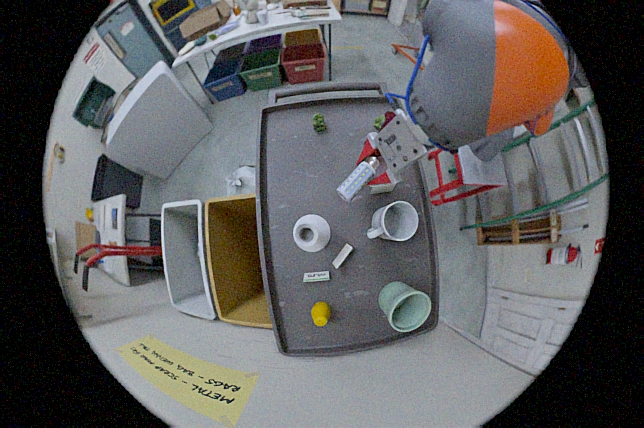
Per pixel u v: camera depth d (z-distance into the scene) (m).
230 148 1.442
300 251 0.408
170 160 1.279
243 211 0.817
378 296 0.377
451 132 0.139
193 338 0.319
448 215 1.285
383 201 0.435
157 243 0.979
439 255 1.206
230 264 0.651
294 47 1.380
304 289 0.384
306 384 0.217
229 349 0.322
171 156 1.261
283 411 0.122
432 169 1.384
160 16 0.862
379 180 0.304
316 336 0.350
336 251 0.407
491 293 0.985
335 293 0.382
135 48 0.833
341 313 0.368
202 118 1.291
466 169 0.587
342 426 0.084
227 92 1.490
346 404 0.146
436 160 1.265
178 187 1.359
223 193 1.343
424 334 0.334
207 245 0.538
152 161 1.083
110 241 0.458
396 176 0.270
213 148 1.448
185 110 1.076
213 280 0.507
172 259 0.560
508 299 0.737
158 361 0.125
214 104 1.587
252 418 0.084
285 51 1.405
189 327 0.379
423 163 1.397
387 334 0.347
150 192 1.347
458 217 1.278
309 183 0.448
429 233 0.401
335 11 0.937
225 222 0.684
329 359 0.316
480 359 0.131
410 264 0.395
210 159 1.421
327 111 0.500
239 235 0.788
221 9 0.785
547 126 0.205
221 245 0.619
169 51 1.582
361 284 0.386
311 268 0.398
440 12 0.076
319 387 0.206
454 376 0.129
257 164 0.431
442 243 1.229
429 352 0.248
